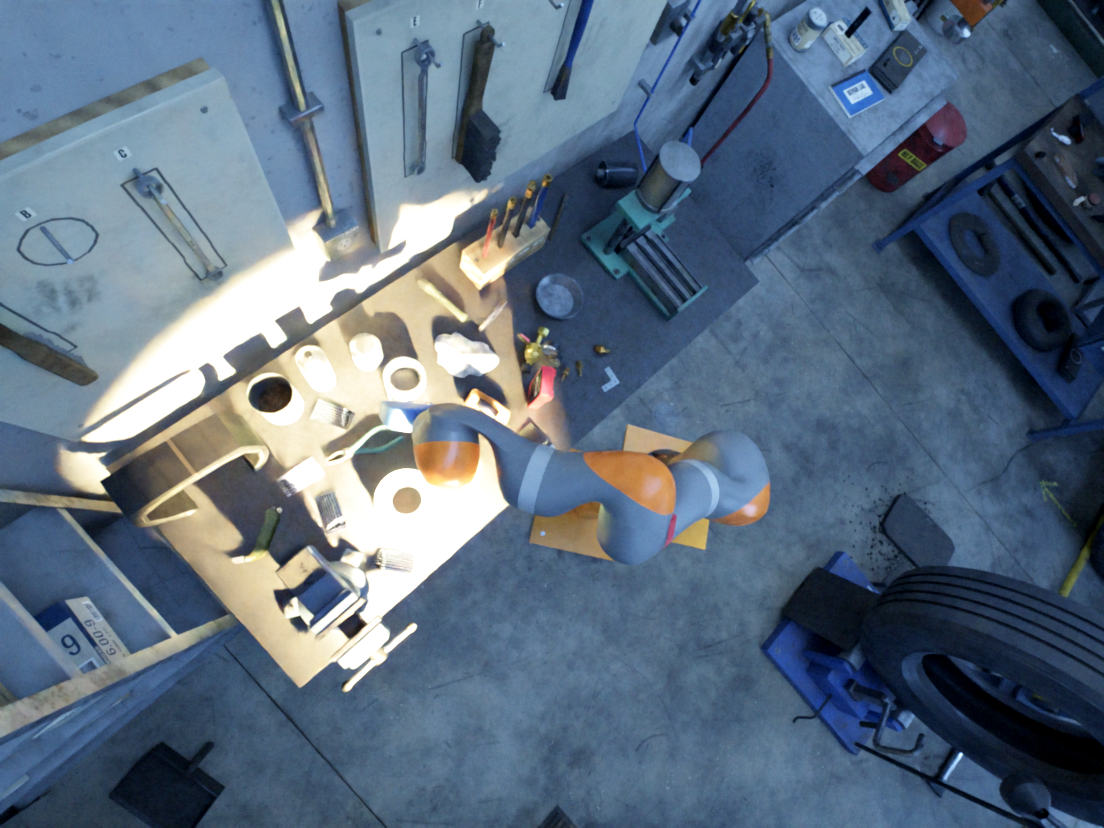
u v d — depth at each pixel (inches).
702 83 80.49
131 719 68.85
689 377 106.09
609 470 37.57
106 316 33.09
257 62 27.97
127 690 44.74
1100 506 130.58
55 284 28.62
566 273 64.98
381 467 55.01
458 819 80.65
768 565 102.87
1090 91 101.27
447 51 34.73
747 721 95.78
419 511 53.09
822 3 78.90
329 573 47.68
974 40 153.45
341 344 56.28
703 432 104.57
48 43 20.96
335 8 28.52
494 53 38.20
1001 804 106.76
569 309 63.52
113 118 23.95
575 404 62.04
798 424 110.99
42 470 44.54
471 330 60.39
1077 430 119.41
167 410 50.59
